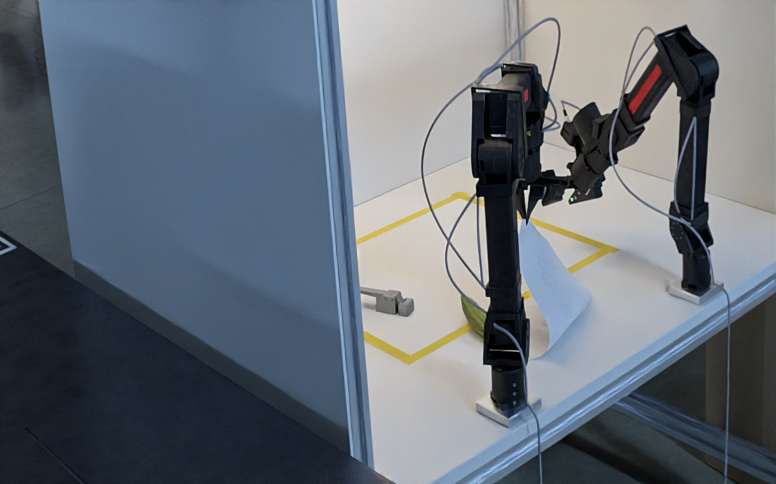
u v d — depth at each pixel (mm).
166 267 2385
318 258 1946
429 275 2854
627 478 3532
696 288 2614
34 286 2463
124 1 2277
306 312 2012
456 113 3439
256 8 1924
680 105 2520
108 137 2465
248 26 1954
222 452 1855
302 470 1791
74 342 2225
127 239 2500
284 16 1868
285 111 1925
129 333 2234
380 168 3299
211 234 2208
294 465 1805
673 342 2537
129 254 2509
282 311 2072
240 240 2129
